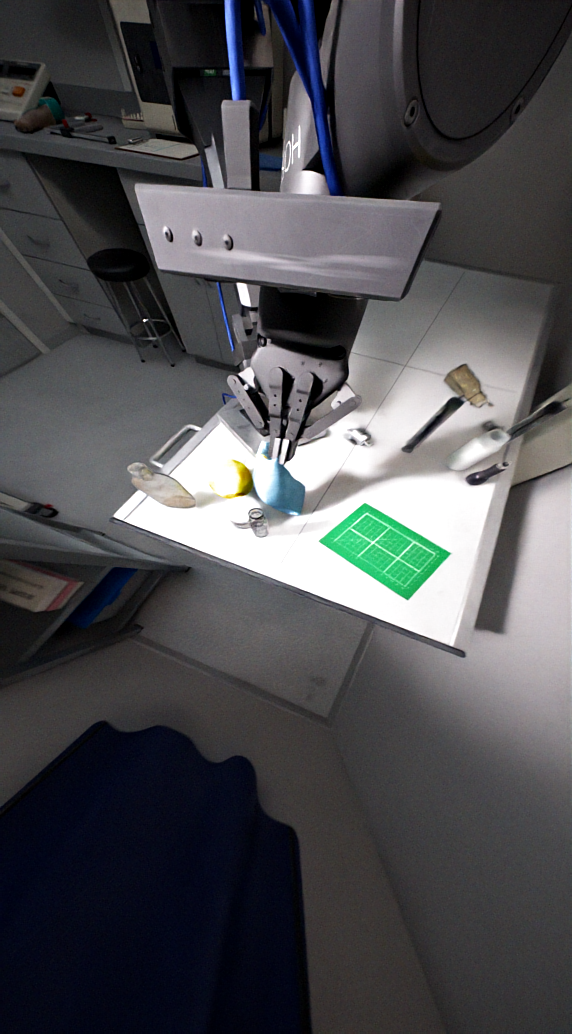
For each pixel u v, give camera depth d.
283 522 0.377
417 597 0.334
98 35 0.880
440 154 0.073
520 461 0.591
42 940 0.194
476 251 1.036
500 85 0.066
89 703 0.556
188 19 0.157
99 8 0.832
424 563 0.351
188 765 0.412
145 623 1.020
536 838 0.300
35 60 0.982
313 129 0.092
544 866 0.283
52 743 0.435
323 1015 0.260
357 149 0.081
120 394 1.575
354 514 0.382
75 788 0.330
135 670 0.750
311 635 1.014
